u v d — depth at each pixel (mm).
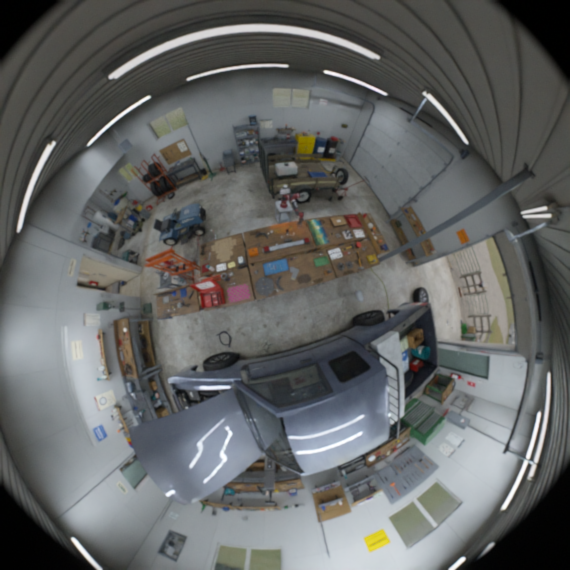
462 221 1312
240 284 2192
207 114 2184
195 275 3100
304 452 634
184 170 3863
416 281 3101
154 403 1645
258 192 3911
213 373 1557
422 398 1762
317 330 2770
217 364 1879
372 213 3799
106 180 2047
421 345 1650
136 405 1203
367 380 919
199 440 642
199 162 3833
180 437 548
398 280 3109
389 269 3205
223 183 4100
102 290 2749
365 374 992
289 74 1400
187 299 2056
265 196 3853
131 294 2872
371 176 3885
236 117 2609
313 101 2334
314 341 2698
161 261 1644
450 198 1442
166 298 2040
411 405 1641
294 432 747
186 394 1586
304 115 2890
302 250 2379
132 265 2727
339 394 894
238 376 1447
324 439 681
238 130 3112
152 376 1980
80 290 985
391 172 2939
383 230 3605
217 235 3432
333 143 3768
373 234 2439
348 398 858
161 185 3461
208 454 573
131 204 3688
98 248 2633
